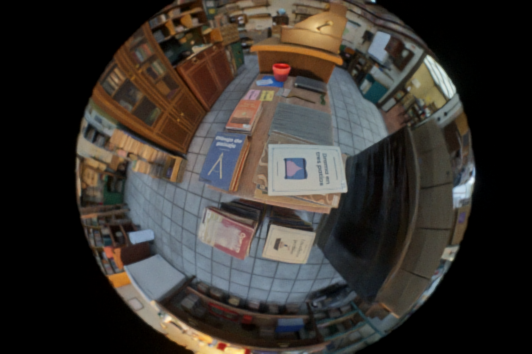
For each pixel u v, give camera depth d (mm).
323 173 228
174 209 999
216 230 289
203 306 413
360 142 1236
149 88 313
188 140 1140
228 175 280
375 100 1427
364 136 1267
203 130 1272
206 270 814
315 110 425
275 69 407
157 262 569
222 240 283
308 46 354
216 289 710
